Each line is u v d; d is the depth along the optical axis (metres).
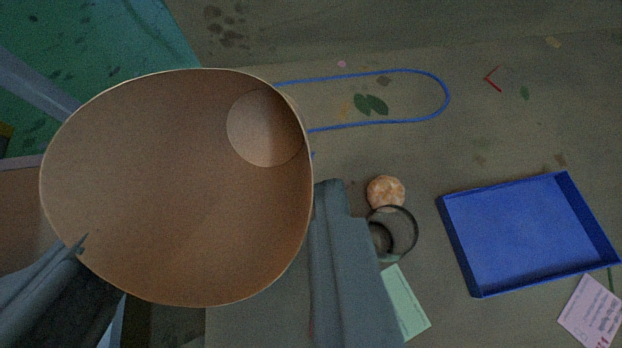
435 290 0.454
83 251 0.084
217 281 0.096
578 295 0.450
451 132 0.574
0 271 0.448
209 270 0.101
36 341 0.068
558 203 0.510
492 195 0.515
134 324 0.611
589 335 0.428
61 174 0.082
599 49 0.668
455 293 0.452
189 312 0.863
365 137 0.568
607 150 0.559
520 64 0.648
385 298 0.054
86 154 0.089
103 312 0.087
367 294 0.055
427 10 0.577
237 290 0.090
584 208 0.483
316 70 0.637
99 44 1.754
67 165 0.084
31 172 0.517
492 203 0.509
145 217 0.108
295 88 0.616
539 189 0.521
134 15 1.860
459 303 0.447
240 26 0.549
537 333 0.431
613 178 0.535
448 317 0.439
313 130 0.563
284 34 0.581
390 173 0.536
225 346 0.421
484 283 0.455
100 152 0.095
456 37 0.660
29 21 1.832
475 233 0.487
